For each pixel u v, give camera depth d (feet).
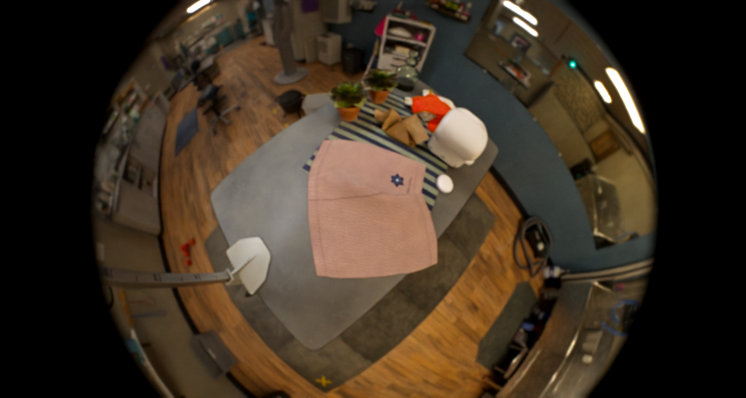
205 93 2.807
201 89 3.859
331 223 1.203
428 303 3.752
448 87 4.286
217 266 3.199
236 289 3.150
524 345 2.736
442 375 3.071
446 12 1.921
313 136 1.415
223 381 1.490
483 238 4.468
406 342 3.401
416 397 2.739
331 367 2.919
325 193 1.260
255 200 1.179
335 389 2.675
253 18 5.590
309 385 2.604
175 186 3.491
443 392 2.810
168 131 4.048
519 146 3.676
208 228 3.462
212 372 1.407
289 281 1.050
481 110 4.002
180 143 3.978
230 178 1.194
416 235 1.249
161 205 3.096
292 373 2.670
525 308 3.906
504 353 3.298
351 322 1.024
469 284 4.040
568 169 2.442
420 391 2.837
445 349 3.388
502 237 4.617
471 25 1.983
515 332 3.587
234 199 1.150
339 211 1.236
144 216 1.786
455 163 1.391
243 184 1.199
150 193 2.572
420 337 3.473
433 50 3.500
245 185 1.200
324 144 1.377
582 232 2.533
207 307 2.726
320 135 1.426
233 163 4.160
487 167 1.600
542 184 3.592
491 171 5.248
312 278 1.084
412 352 3.314
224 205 1.118
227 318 2.818
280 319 0.948
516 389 1.450
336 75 5.895
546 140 2.719
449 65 3.598
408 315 3.612
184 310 2.254
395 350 3.303
